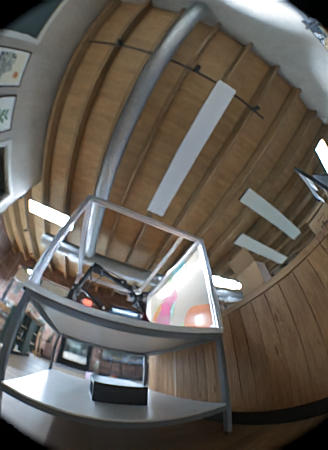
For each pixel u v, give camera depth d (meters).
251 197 2.469
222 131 2.199
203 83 1.712
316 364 0.217
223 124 2.123
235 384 0.493
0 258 3.251
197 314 1.035
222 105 1.609
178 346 0.969
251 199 2.493
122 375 2.976
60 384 0.427
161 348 1.064
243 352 0.606
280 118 1.780
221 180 2.752
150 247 3.806
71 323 0.707
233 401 0.407
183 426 0.351
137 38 1.168
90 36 0.941
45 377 0.424
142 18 0.863
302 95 1.380
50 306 0.463
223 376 0.500
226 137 2.258
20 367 0.640
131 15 0.789
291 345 0.392
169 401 0.520
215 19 0.729
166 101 1.759
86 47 1.114
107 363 3.114
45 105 1.492
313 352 0.270
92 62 1.377
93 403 0.318
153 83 1.396
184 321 1.135
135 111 1.599
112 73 1.571
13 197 1.771
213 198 2.989
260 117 1.778
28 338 1.514
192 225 3.395
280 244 3.528
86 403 0.292
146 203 3.064
